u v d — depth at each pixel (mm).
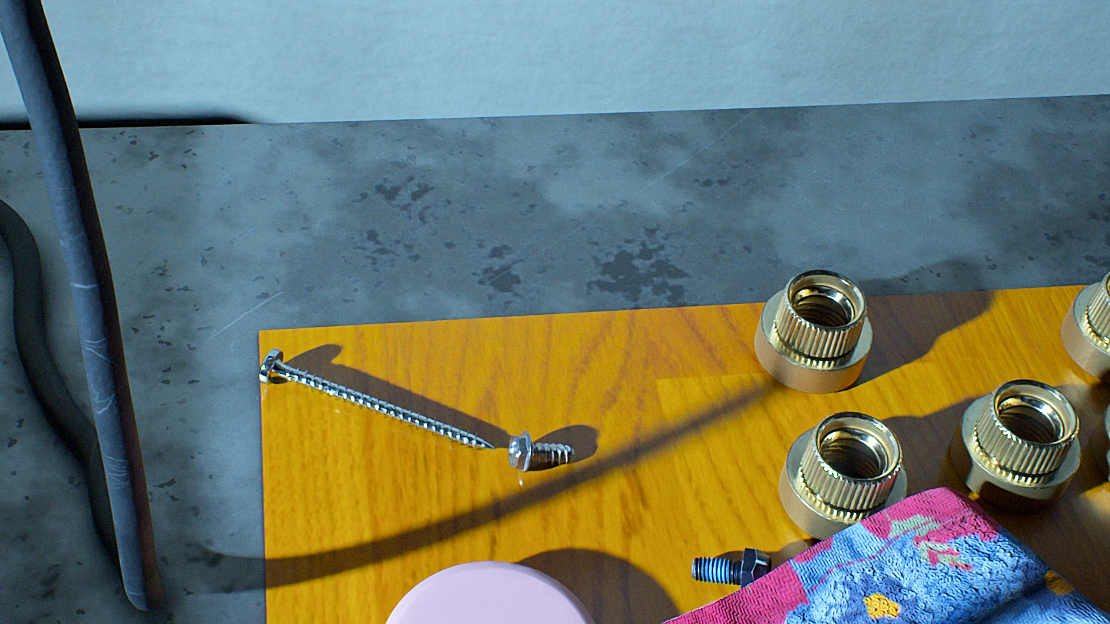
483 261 438
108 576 363
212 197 444
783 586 361
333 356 409
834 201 467
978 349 432
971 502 379
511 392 407
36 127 248
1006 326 439
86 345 271
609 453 397
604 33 474
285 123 467
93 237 260
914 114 497
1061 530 395
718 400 412
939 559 365
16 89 457
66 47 449
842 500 376
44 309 412
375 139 466
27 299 404
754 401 413
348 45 463
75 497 376
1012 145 491
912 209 468
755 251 451
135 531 302
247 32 454
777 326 413
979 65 509
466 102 487
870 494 374
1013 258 459
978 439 397
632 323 427
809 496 380
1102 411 422
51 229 430
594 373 414
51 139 249
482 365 412
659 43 481
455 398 404
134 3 441
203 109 473
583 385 411
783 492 388
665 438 402
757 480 396
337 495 381
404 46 466
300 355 408
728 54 488
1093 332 425
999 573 360
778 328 413
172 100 469
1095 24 503
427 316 423
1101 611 351
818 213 463
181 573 365
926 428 412
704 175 469
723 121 486
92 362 273
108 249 428
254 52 460
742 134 483
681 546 381
